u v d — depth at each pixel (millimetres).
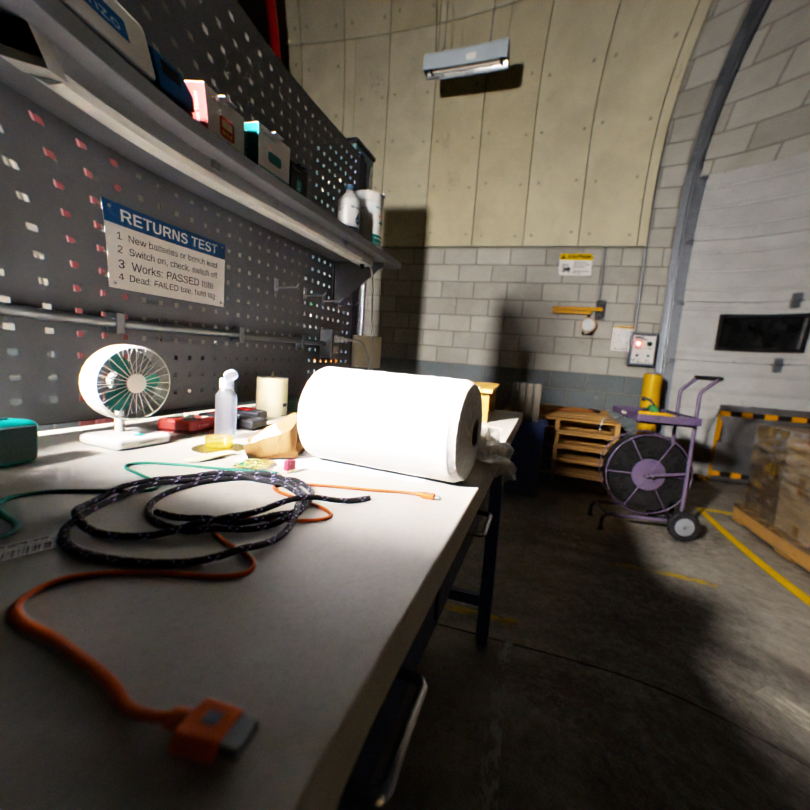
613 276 4727
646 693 1468
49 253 705
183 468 594
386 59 5233
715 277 4385
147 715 211
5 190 675
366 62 5310
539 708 1348
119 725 214
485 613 1596
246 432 860
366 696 238
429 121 5139
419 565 371
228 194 812
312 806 190
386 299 5547
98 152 764
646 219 4551
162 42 876
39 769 207
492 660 1538
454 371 5359
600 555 2472
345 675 240
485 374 5246
